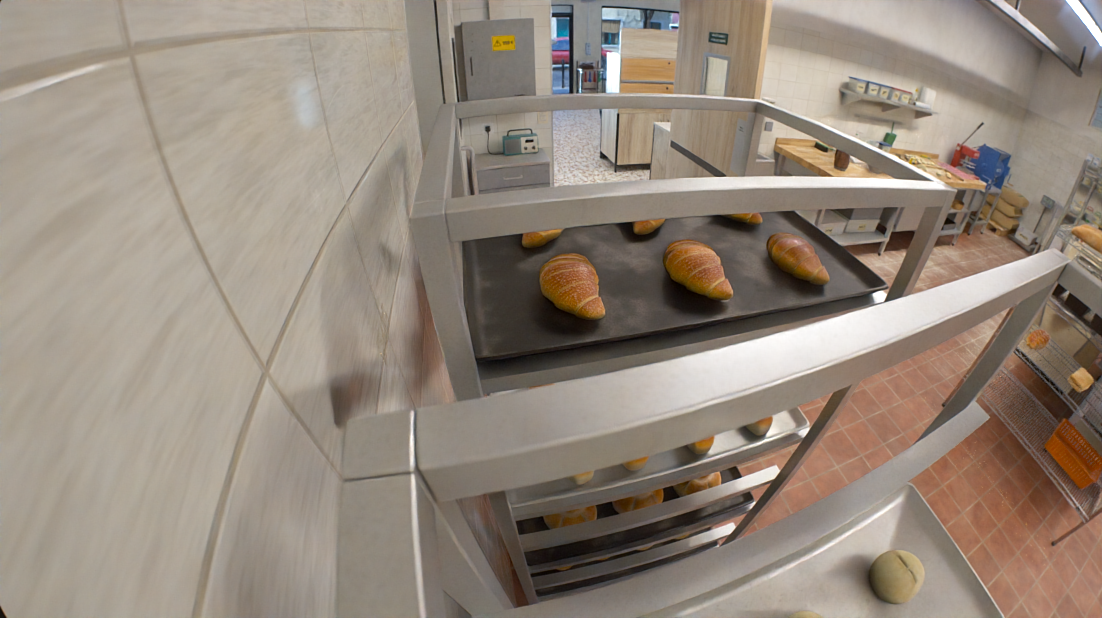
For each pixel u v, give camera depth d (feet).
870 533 1.403
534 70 8.147
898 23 8.852
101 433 0.217
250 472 0.446
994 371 1.059
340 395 0.846
